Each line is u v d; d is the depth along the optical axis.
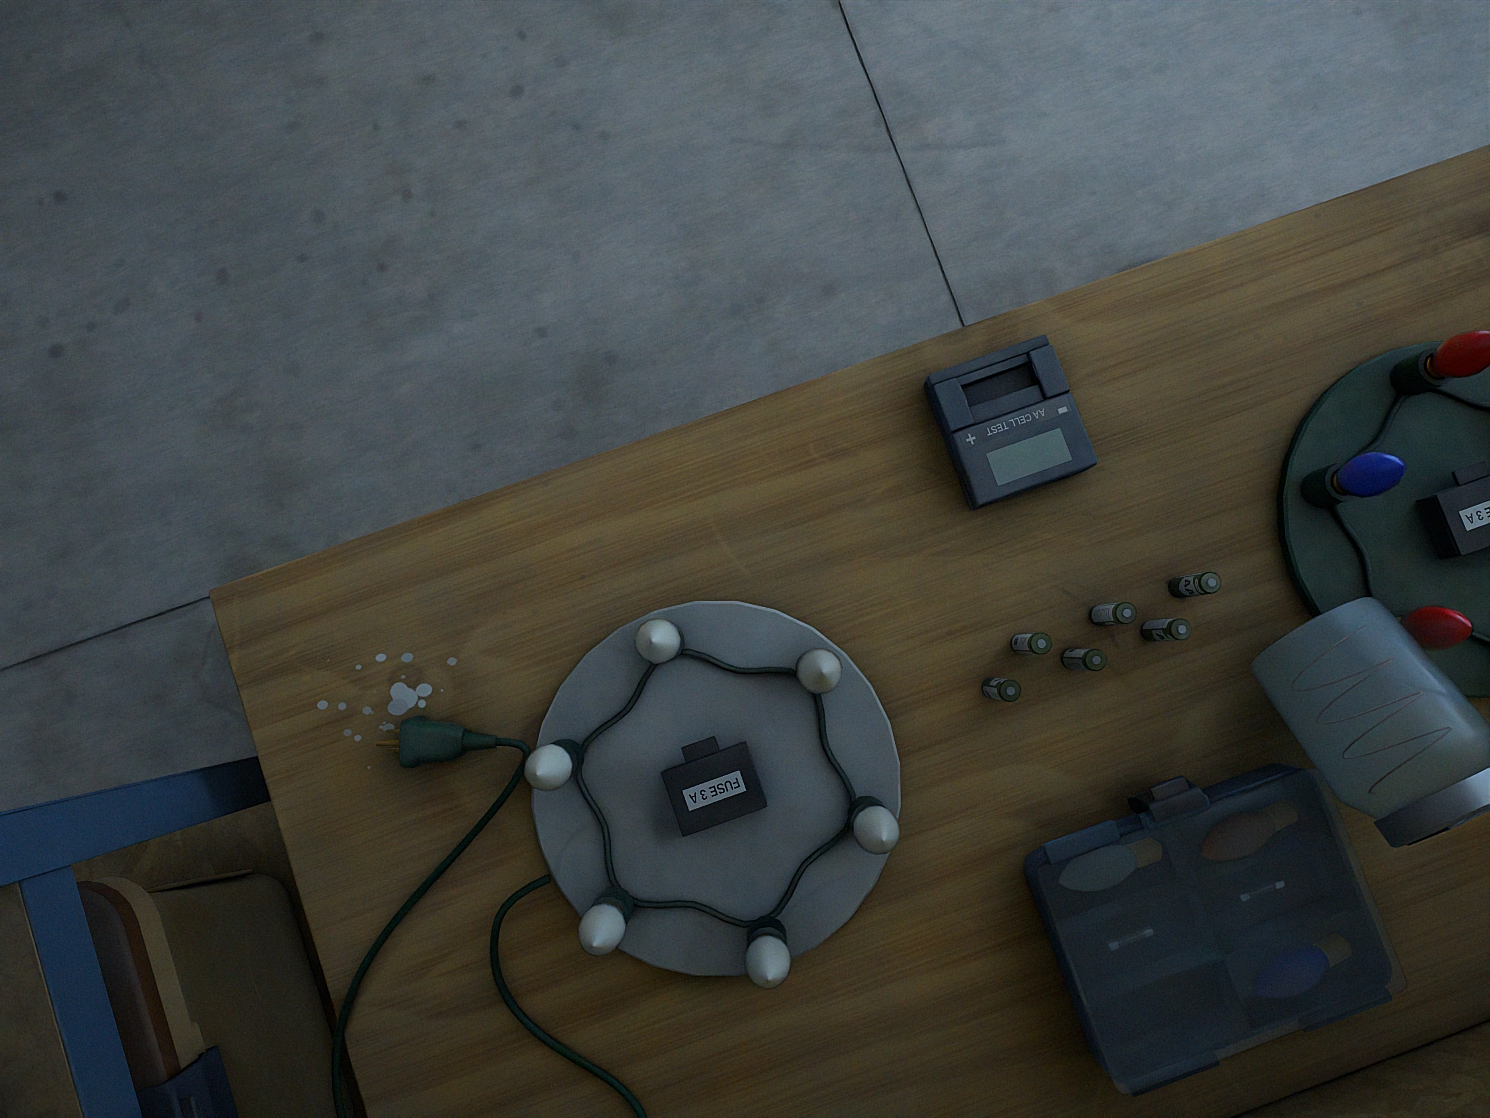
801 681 0.588
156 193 1.490
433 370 1.462
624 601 0.668
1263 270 0.687
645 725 0.648
